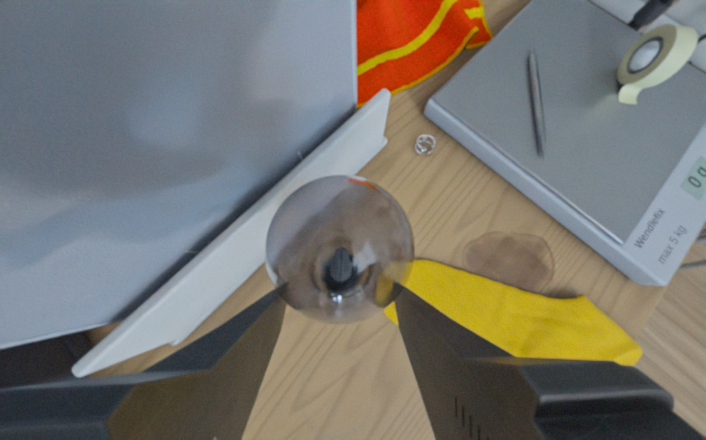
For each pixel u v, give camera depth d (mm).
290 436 220
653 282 237
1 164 70
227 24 88
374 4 293
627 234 236
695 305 967
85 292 126
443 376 75
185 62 87
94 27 65
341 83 167
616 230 237
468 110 266
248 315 86
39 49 60
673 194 253
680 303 968
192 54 87
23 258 92
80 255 109
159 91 87
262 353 89
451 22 304
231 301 247
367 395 229
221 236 163
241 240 177
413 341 95
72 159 82
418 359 91
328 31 126
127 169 98
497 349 70
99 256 117
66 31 62
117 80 76
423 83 315
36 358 191
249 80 111
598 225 239
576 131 263
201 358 64
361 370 234
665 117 269
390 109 305
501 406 52
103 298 139
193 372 55
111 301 146
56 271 106
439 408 77
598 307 253
